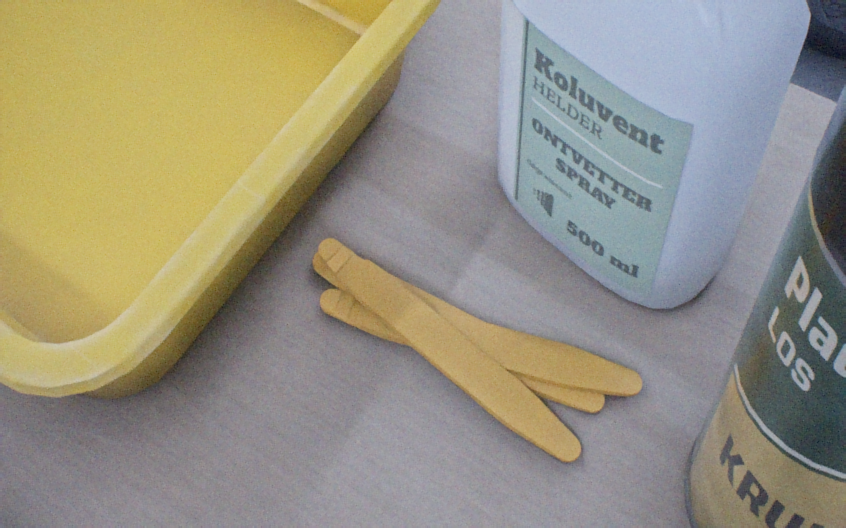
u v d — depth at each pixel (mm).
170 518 336
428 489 338
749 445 269
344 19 453
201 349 370
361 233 395
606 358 362
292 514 335
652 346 364
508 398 346
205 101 431
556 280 381
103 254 390
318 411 355
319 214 401
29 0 468
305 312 377
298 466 344
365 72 358
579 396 351
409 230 395
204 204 401
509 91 351
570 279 381
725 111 285
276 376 363
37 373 298
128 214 400
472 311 375
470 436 348
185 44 449
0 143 422
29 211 403
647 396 354
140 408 358
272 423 353
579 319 371
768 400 251
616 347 365
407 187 406
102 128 425
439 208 400
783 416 247
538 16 310
